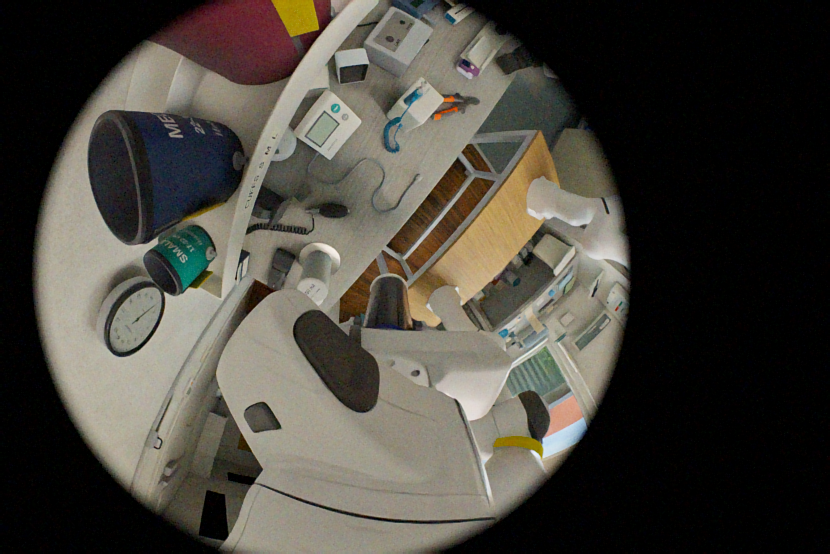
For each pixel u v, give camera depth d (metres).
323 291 0.447
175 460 0.459
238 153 0.129
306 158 0.386
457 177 1.030
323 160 0.387
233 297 1.143
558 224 0.512
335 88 0.265
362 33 0.152
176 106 0.080
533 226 0.410
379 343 0.124
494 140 0.428
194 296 0.499
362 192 0.434
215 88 0.091
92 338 0.093
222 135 0.107
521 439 0.075
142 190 0.051
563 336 0.504
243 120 0.120
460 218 1.238
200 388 0.956
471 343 0.100
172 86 0.058
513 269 1.152
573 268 0.453
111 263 0.127
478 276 0.604
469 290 0.658
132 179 0.078
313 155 0.380
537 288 0.878
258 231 0.527
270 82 0.094
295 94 0.094
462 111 0.237
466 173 0.961
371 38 0.136
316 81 0.225
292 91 0.088
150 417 0.262
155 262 0.156
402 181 0.402
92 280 0.093
